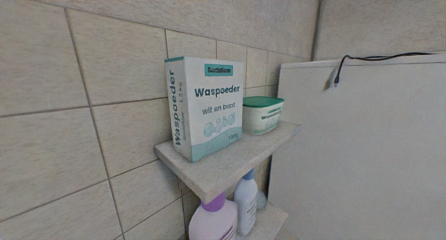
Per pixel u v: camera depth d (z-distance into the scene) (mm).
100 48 245
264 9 556
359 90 458
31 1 190
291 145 651
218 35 424
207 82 258
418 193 411
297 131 450
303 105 584
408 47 740
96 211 284
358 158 492
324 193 590
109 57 255
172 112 287
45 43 204
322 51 996
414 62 374
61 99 224
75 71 229
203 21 381
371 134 457
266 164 820
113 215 307
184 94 240
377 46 814
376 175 467
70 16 215
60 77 219
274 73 689
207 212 355
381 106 430
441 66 347
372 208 490
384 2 768
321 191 597
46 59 207
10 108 193
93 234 287
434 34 681
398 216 449
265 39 598
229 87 301
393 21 758
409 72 382
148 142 330
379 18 790
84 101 243
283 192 727
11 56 187
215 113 286
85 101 244
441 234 396
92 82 245
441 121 362
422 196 407
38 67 203
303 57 940
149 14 292
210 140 290
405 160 417
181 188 422
